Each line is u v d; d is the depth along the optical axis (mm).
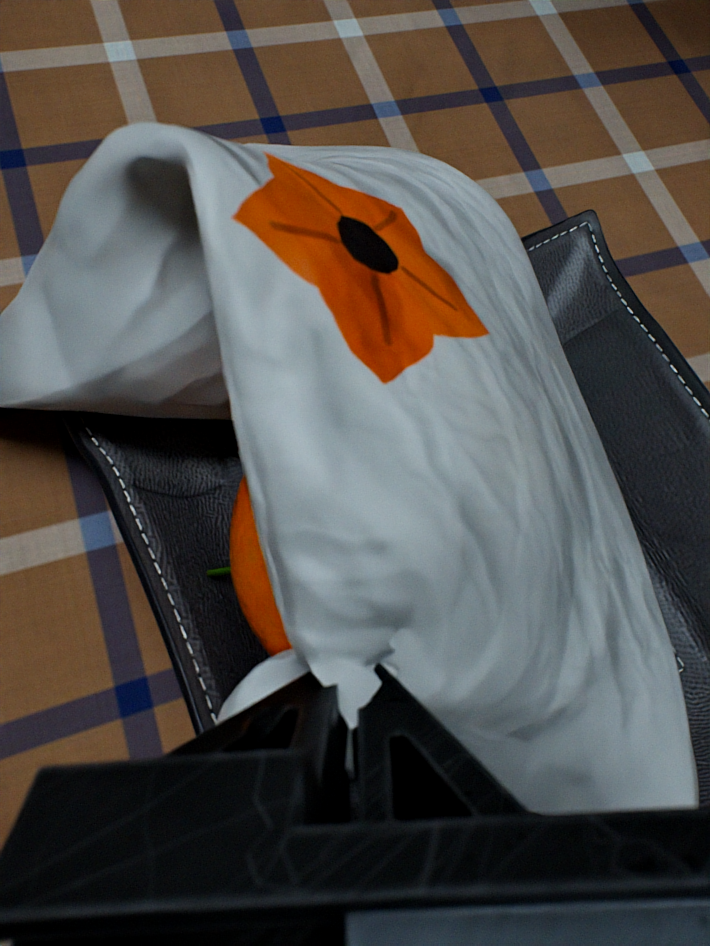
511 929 60
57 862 67
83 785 74
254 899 62
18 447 203
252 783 72
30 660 181
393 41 295
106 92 262
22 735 175
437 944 59
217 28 284
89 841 68
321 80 280
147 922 63
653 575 210
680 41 321
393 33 297
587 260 232
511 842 64
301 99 275
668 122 299
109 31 274
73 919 63
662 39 320
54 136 250
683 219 277
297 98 275
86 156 249
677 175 287
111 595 191
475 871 62
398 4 305
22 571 190
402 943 60
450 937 60
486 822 65
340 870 63
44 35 269
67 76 262
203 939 69
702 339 255
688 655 202
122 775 74
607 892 60
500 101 290
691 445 204
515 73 298
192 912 62
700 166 291
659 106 302
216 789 71
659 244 270
